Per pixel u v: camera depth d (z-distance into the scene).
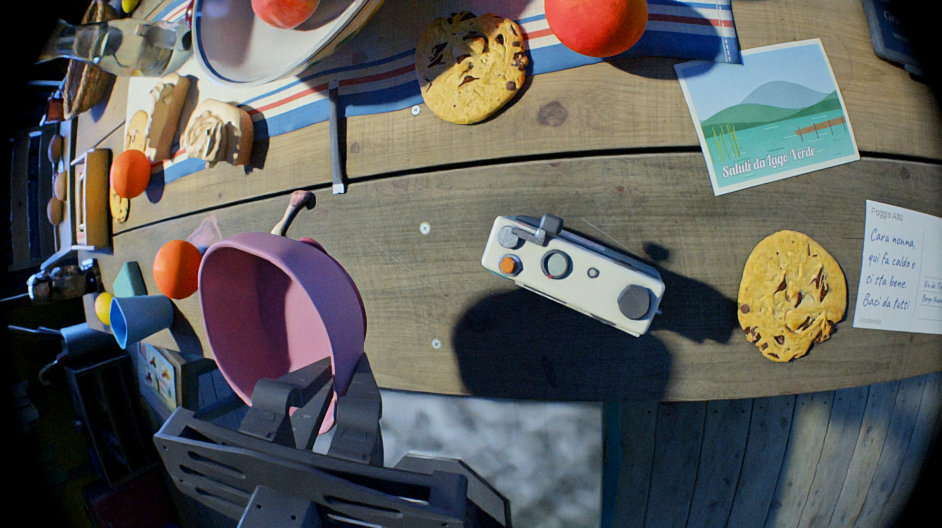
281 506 0.148
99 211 0.589
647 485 1.103
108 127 0.598
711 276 0.308
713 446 1.025
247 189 0.454
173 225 0.521
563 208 0.341
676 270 0.317
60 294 0.555
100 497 1.627
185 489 0.167
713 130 0.291
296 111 0.415
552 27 0.277
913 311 0.236
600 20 0.247
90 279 0.646
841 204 0.259
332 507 0.155
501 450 0.558
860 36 0.222
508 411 0.547
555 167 0.339
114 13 0.541
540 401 0.531
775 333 0.286
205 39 0.360
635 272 0.269
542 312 0.358
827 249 0.269
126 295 0.560
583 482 0.525
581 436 0.518
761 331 0.291
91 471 1.782
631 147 0.318
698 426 1.036
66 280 0.569
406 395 0.595
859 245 0.256
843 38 0.231
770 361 0.297
